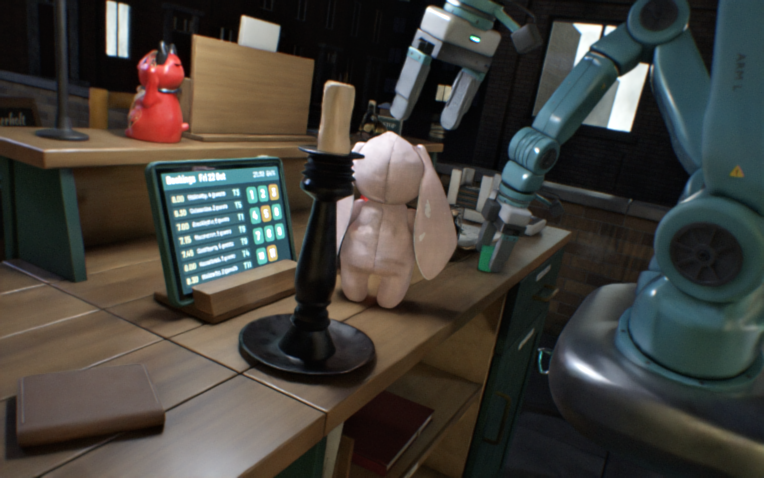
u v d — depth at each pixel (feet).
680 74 2.962
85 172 2.838
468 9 2.122
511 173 3.366
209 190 2.418
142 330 2.149
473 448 4.421
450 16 2.098
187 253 2.306
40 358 1.850
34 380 1.624
